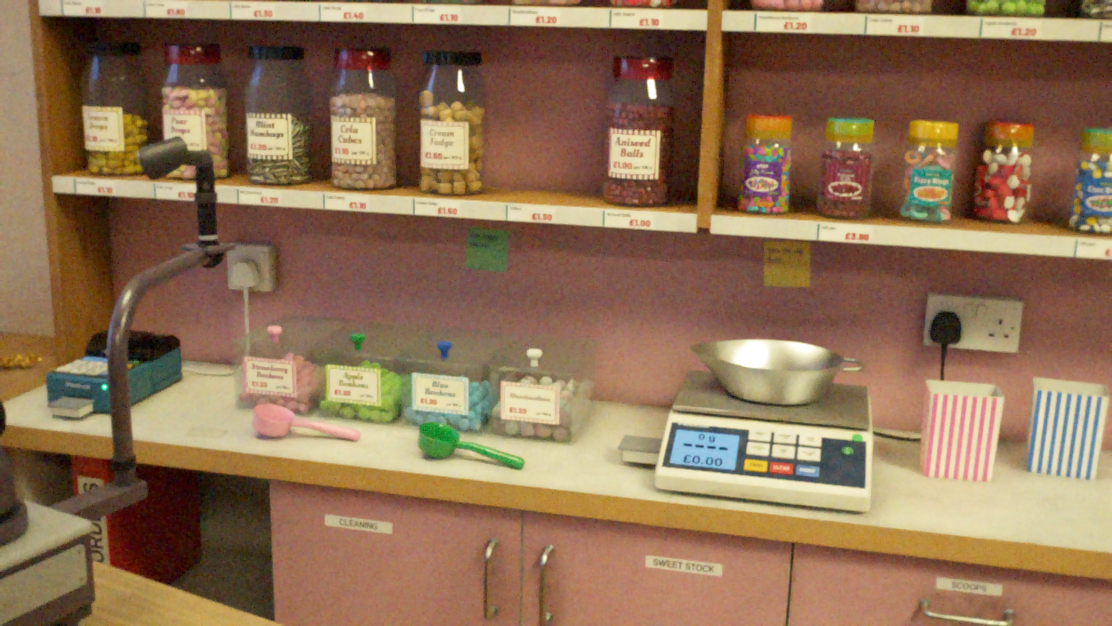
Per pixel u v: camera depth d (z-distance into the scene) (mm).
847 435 1710
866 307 1949
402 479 1758
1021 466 1830
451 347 1908
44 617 1410
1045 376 1906
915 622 1631
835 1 1851
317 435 1896
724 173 1954
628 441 1806
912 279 1921
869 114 1878
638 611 1729
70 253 2149
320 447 1844
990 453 1749
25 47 2224
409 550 1798
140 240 2248
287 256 2182
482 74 2014
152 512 2116
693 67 1927
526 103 2007
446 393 1903
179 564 2222
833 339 1975
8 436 1914
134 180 2048
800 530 1627
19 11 2209
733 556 1673
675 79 1938
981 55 1818
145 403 2030
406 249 2122
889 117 1871
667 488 1684
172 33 2134
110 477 1980
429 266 2119
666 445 1723
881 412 1984
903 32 1688
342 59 1937
